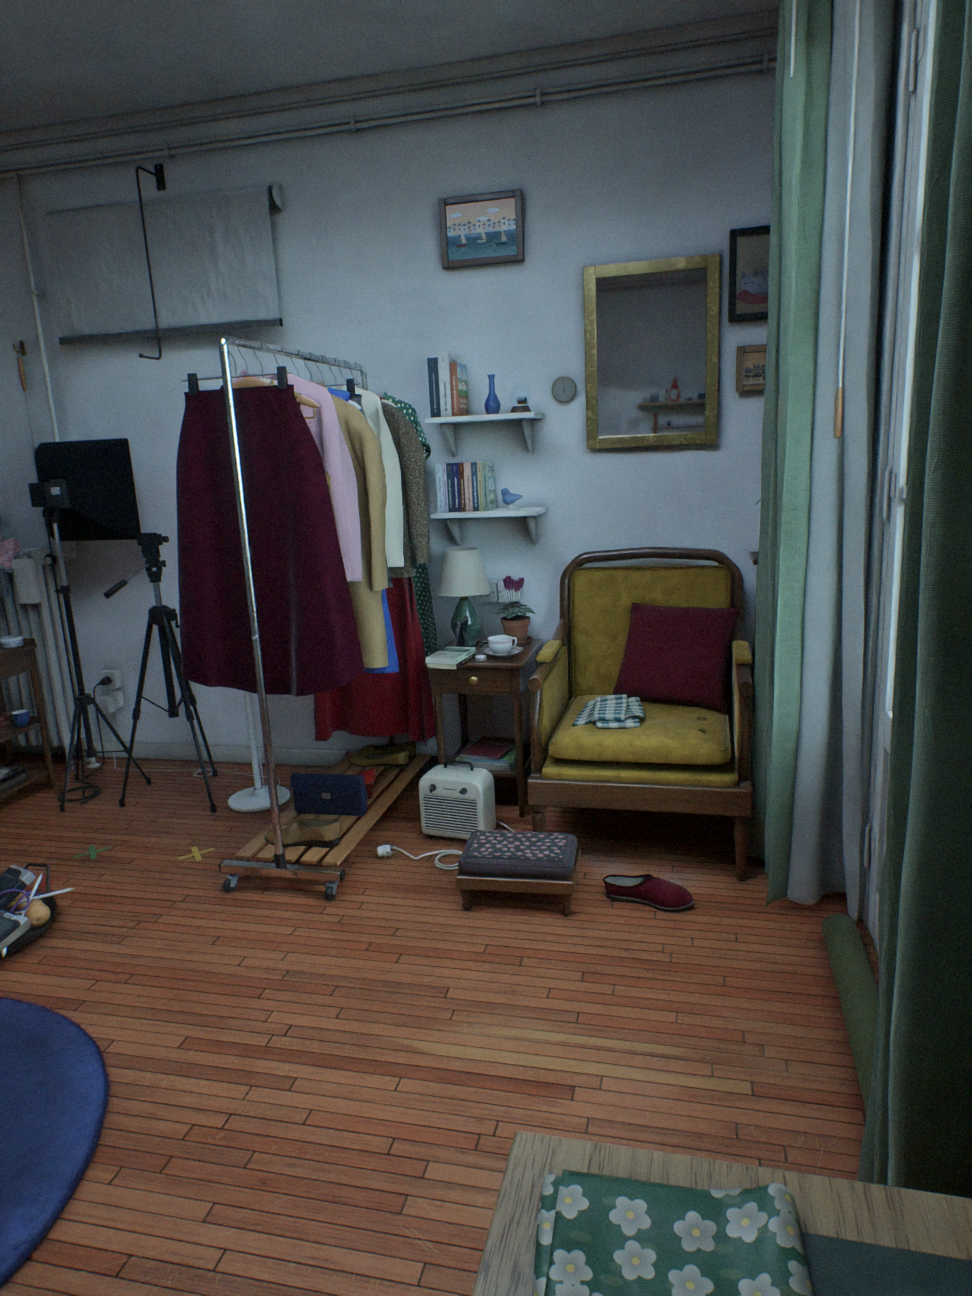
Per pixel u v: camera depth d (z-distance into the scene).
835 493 2.184
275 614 2.512
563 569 3.297
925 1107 0.711
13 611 3.705
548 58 2.896
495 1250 0.609
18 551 3.639
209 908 2.581
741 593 3.063
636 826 2.993
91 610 3.836
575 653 3.213
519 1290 0.580
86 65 2.841
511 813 3.147
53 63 2.818
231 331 3.389
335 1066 1.889
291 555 2.431
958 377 0.598
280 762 3.772
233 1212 1.538
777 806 2.387
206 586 2.510
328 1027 2.018
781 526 2.189
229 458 2.416
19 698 3.812
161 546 3.680
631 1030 1.958
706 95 2.829
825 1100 1.728
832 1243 0.603
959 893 0.670
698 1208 0.620
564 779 2.649
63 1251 1.480
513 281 3.100
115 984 2.228
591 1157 0.683
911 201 1.893
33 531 3.812
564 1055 1.888
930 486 0.625
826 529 2.190
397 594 3.213
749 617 3.176
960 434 0.606
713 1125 1.678
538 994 2.101
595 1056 1.880
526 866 2.421
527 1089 1.794
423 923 2.441
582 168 2.964
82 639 3.882
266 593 2.499
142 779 3.670
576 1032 1.960
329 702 3.373
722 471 3.082
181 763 3.842
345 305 3.261
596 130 2.927
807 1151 1.608
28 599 3.604
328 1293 1.383
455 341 3.196
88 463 3.314
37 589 3.607
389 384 3.291
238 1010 2.096
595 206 2.981
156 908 2.597
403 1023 2.018
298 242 3.248
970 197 0.575
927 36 1.780
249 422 2.376
